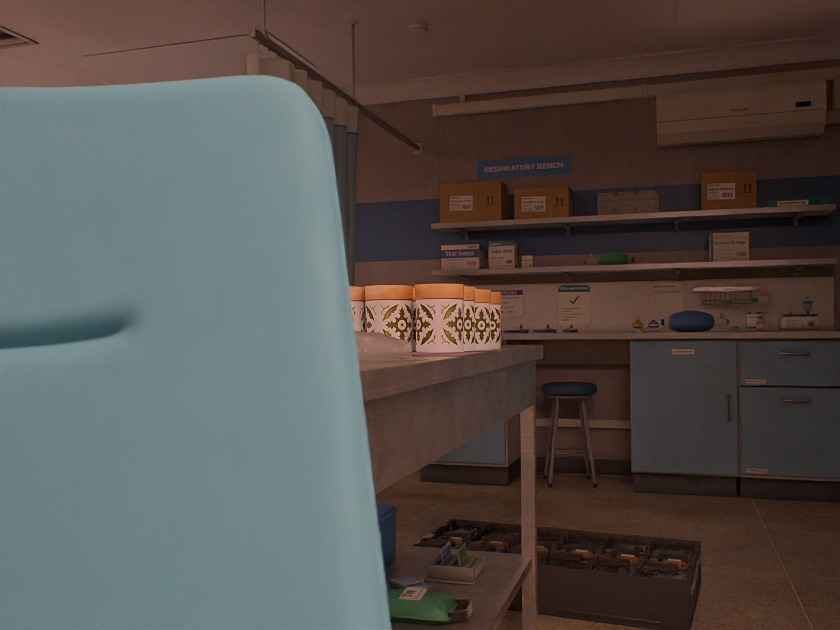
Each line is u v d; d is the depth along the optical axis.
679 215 4.715
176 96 0.404
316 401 0.344
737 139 4.784
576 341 5.129
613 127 5.097
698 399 4.380
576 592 2.571
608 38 4.656
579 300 5.147
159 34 4.533
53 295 0.400
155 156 0.399
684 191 4.968
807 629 2.470
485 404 1.718
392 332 1.664
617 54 4.930
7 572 0.370
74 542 0.367
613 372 5.089
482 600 1.957
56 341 0.405
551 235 5.210
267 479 0.341
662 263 4.742
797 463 4.232
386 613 0.324
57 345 0.405
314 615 0.315
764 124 4.664
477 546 2.888
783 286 4.792
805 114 4.584
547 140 5.221
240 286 0.372
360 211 5.605
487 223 5.056
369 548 0.325
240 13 4.243
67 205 0.405
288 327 0.358
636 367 4.478
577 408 5.154
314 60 4.993
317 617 0.314
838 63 4.716
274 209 0.376
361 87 5.511
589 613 2.553
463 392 1.537
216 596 0.334
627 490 4.600
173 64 5.022
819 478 4.219
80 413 0.384
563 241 5.186
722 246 4.726
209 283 0.378
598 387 5.116
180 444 0.363
